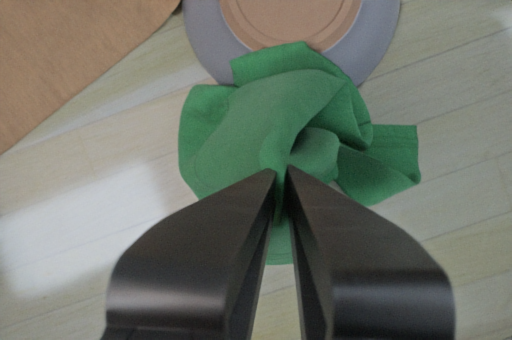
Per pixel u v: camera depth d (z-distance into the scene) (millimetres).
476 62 353
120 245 382
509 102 355
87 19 362
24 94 371
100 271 385
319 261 82
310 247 93
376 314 70
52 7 363
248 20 314
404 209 367
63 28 364
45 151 377
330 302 72
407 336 71
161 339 71
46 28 365
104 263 384
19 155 378
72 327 392
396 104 359
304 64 312
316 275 86
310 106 188
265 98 207
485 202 364
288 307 381
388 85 358
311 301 110
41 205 382
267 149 143
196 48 349
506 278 369
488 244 367
